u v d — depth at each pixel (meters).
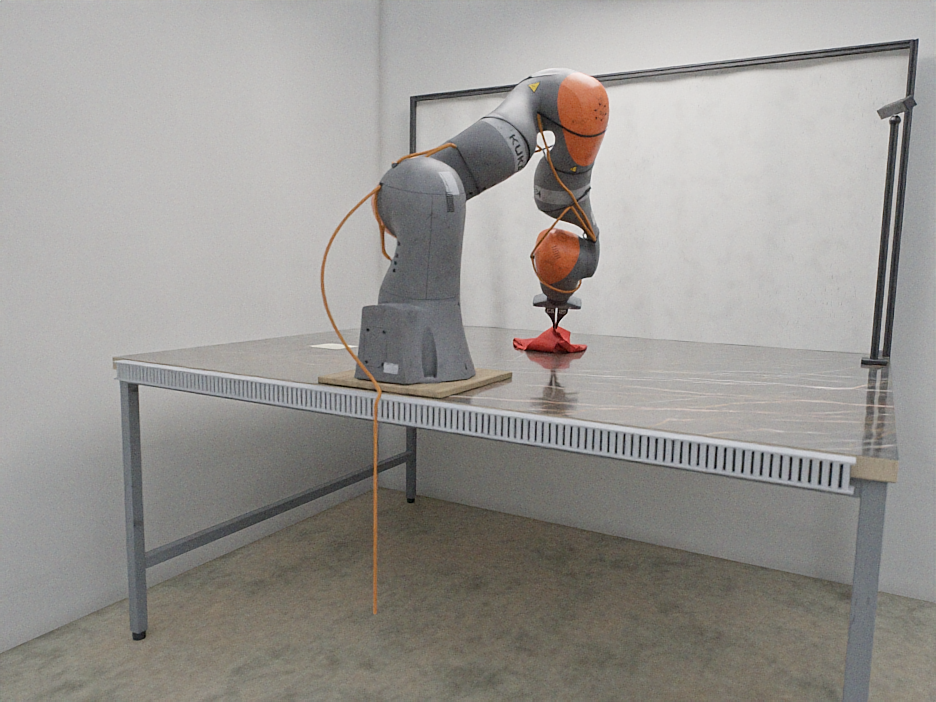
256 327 2.453
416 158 1.428
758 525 2.381
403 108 2.895
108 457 2.008
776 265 2.222
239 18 2.290
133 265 2.030
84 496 1.955
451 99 2.718
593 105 1.523
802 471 0.993
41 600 1.873
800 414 1.244
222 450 2.364
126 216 2.000
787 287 2.214
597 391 1.428
